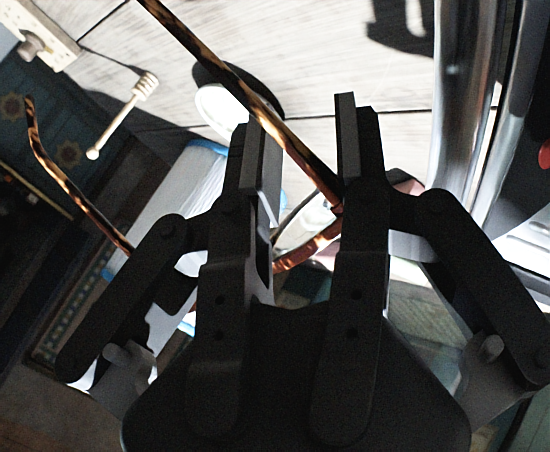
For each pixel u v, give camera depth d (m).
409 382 0.082
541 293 0.167
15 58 3.053
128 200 3.619
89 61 0.545
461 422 0.073
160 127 0.608
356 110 0.140
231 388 0.087
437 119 0.125
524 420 1.723
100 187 3.502
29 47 0.515
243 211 0.124
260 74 0.362
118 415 0.105
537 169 0.116
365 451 0.076
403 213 0.112
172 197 0.522
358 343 0.086
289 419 0.086
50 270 3.081
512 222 0.147
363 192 0.113
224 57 0.369
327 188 0.141
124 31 0.425
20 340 2.727
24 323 2.845
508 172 0.127
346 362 0.084
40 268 3.242
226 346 0.096
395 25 0.234
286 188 0.541
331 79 0.314
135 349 0.116
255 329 0.102
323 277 3.913
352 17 0.249
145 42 0.422
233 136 0.152
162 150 0.692
